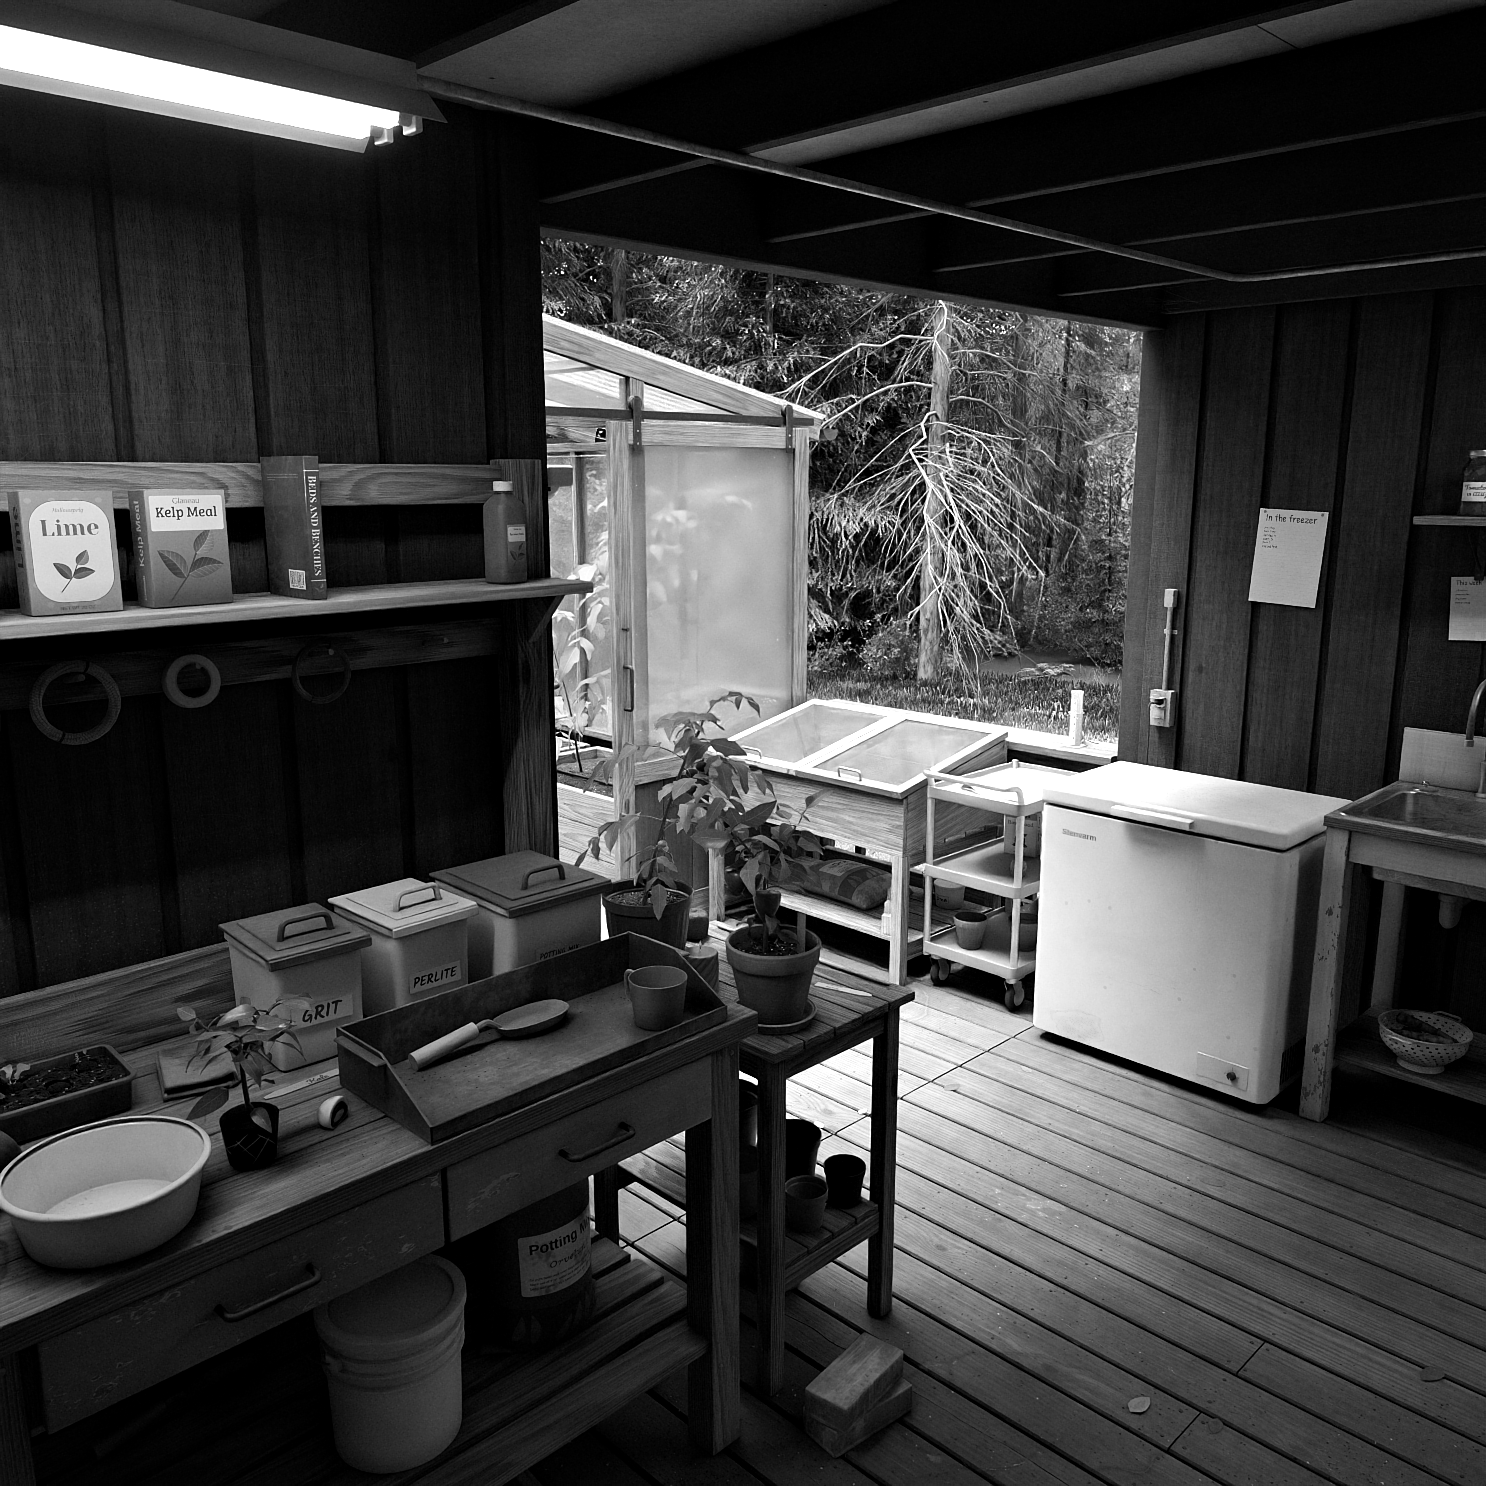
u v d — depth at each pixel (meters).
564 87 2.169
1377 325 3.670
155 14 1.380
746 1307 2.757
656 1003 2.093
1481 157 2.343
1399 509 3.699
